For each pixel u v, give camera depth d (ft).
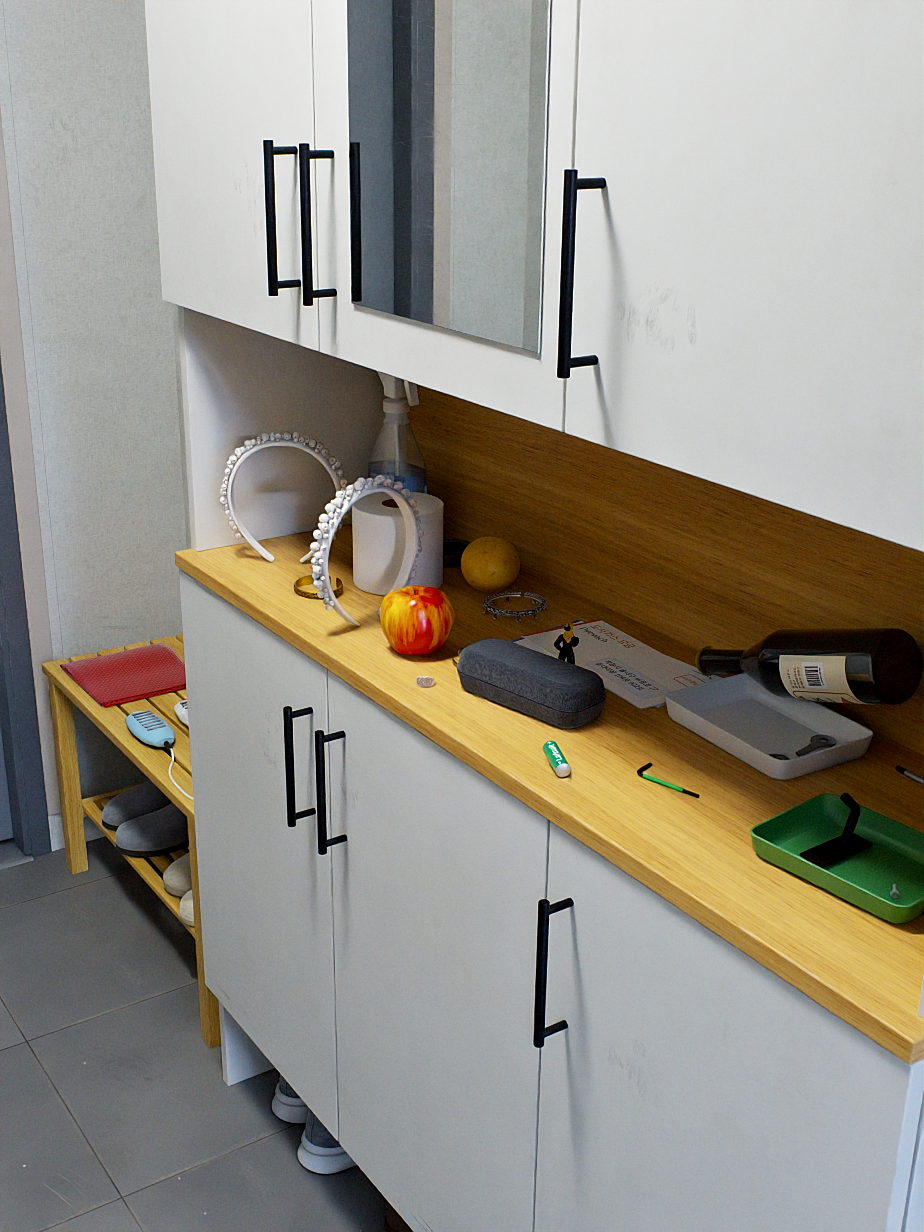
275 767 5.656
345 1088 5.690
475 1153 4.866
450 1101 4.947
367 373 6.286
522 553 5.909
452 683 4.813
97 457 8.543
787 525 4.627
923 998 3.111
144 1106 6.931
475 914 4.551
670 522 5.102
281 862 5.790
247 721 5.804
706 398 3.226
